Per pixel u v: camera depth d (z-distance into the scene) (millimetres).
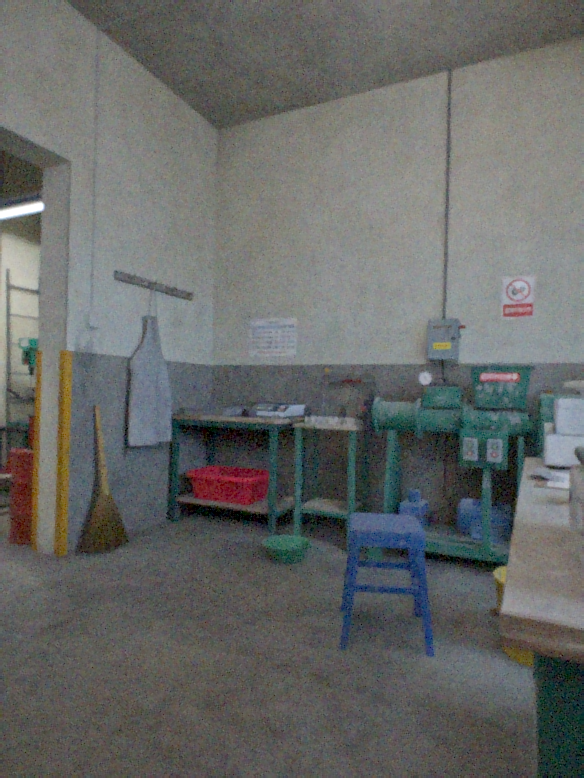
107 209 3147
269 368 3946
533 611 421
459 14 2889
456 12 2875
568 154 3064
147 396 3354
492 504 2690
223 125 4140
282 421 3324
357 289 3640
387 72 3417
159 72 3470
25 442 4304
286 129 3922
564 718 426
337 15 2914
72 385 2927
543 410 2594
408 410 2970
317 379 3764
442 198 3388
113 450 3219
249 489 3469
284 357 3890
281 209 3928
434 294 3398
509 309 3189
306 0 2808
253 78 3512
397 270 3513
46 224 2971
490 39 3085
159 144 3571
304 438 3719
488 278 3250
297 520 3231
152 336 3477
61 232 2913
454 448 3321
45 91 2744
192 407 3665
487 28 2994
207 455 4146
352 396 3640
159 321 3594
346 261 3681
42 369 2962
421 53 3222
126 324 3305
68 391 2898
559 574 511
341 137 3718
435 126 3418
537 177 3136
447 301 3360
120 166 3241
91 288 3035
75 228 2931
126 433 3300
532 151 3152
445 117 3390
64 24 2849
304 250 3833
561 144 3082
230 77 3507
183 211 3822
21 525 3073
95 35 3047
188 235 3880
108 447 3181
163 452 3653
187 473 3637
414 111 3484
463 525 2807
